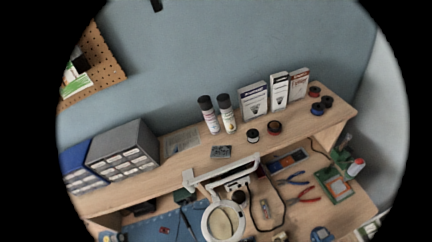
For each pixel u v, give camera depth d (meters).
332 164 0.754
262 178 0.915
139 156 0.629
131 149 0.593
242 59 0.638
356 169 0.588
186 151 0.677
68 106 0.487
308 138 1.041
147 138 0.623
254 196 0.854
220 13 0.495
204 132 0.734
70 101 0.480
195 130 0.753
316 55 0.741
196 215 0.833
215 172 0.533
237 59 0.631
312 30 0.639
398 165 0.882
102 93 0.535
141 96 0.601
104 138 0.578
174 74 0.588
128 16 0.411
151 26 0.454
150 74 0.557
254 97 0.643
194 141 0.707
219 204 0.575
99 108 0.567
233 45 0.586
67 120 0.539
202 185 0.713
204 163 0.621
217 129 0.690
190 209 0.860
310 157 0.947
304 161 0.938
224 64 0.628
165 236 0.777
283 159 0.952
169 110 0.689
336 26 0.657
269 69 0.713
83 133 0.608
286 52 0.679
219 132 0.712
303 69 0.664
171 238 0.767
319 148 0.976
